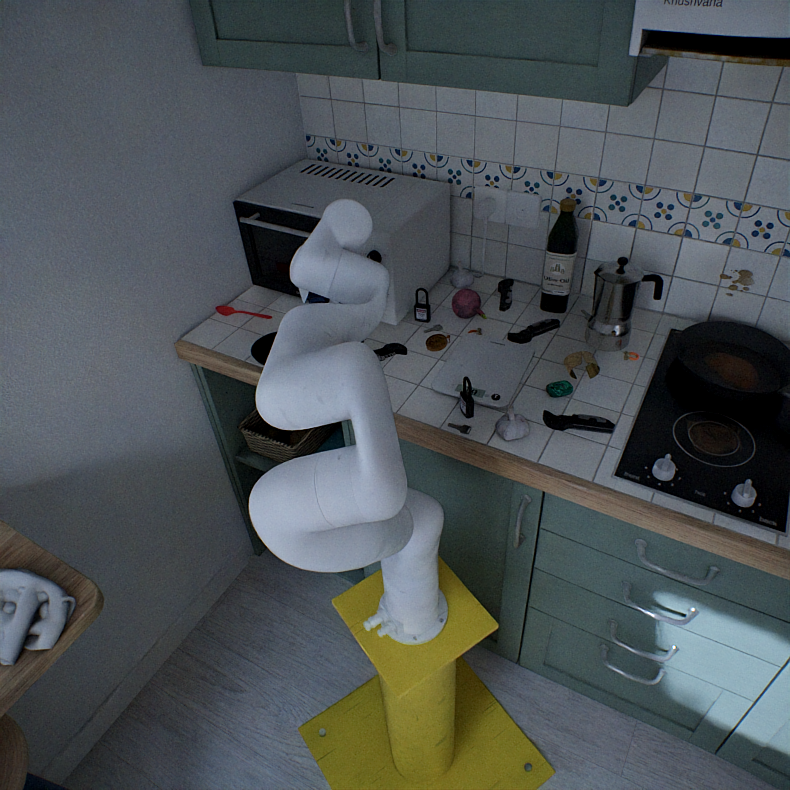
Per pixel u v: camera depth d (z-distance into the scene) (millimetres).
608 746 1558
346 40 1120
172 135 1312
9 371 1139
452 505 1356
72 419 1296
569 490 1094
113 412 1387
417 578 967
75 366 1266
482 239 1595
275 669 1763
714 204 1269
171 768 1563
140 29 1167
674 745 1548
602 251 1454
